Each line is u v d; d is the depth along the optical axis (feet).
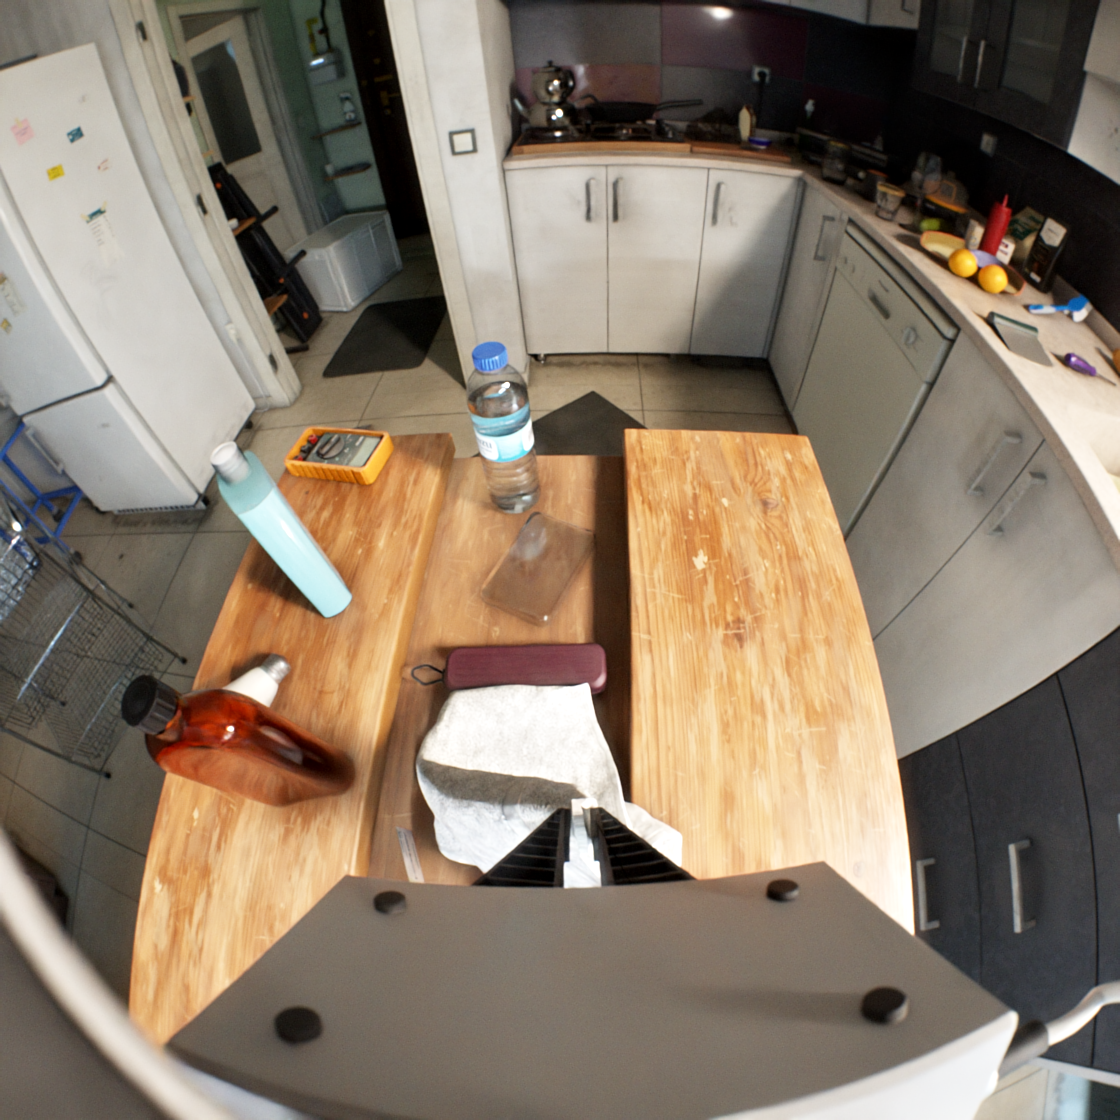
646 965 0.191
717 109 4.939
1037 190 2.461
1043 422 1.732
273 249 6.896
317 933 0.207
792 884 0.241
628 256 5.330
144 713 0.690
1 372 3.419
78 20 1.640
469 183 4.376
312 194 8.759
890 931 0.176
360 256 8.356
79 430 4.340
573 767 1.293
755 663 1.401
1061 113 1.285
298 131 7.606
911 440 3.117
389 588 1.643
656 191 4.620
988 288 2.413
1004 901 1.682
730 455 1.881
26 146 1.870
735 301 5.668
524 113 4.344
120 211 3.435
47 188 2.361
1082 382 1.894
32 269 2.571
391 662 1.493
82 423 4.250
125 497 5.428
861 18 2.832
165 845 1.152
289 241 9.541
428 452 2.007
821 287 4.355
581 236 5.161
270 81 6.336
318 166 8.751
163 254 4.300
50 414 4.077
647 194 4.662
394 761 1.422
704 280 5.484
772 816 1.152
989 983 1.518
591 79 4.786
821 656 1.390
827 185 3.763
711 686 1.375
